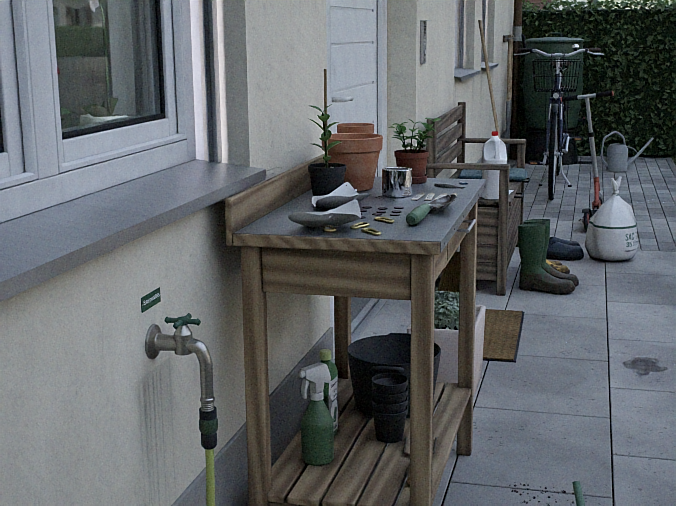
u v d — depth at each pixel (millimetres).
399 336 2962
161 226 1859
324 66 3087
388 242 2094
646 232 6340
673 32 9814
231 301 2368
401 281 2137
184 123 2399
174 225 2021
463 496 2787
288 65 2724
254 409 2280
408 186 2610
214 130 2452
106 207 1861
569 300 4779
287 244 2151
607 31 9964
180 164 2387
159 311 1969
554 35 10098
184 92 2390
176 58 2365
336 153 2683
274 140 2634
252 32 2427
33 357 1524
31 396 1523
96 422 1732
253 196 2306
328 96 3690
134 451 1886
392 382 2650
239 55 2398
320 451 2465
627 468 2953
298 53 2811
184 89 2389
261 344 2242
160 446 2003
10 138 1718
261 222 2292
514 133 9857
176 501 2081
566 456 3039
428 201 2549
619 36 9914
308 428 2457
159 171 2271
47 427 1573
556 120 7616
